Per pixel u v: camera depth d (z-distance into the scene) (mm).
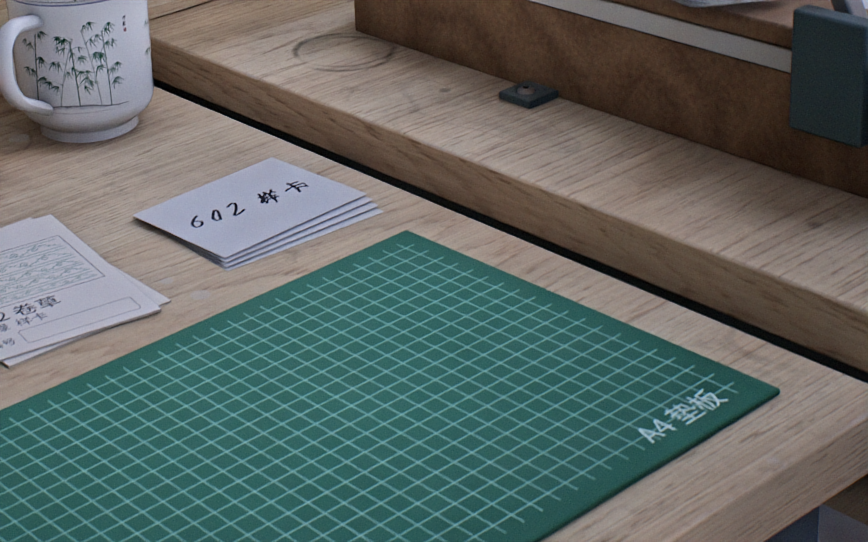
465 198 957
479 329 809
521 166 932
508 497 686
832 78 849
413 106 1021
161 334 834
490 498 686
